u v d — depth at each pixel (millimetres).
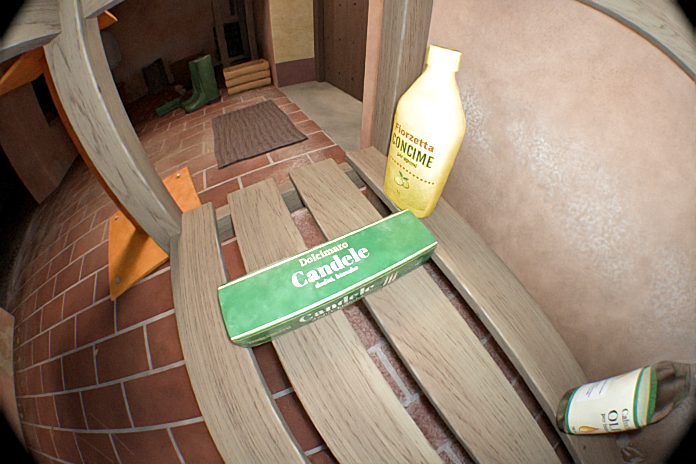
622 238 158
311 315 228
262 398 191
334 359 226
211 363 207
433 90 214
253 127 1009
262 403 187
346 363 224
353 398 198
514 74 229
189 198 686
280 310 212
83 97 101
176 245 308
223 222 382
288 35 1148
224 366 208
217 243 316
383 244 266
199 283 272
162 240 309
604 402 83
